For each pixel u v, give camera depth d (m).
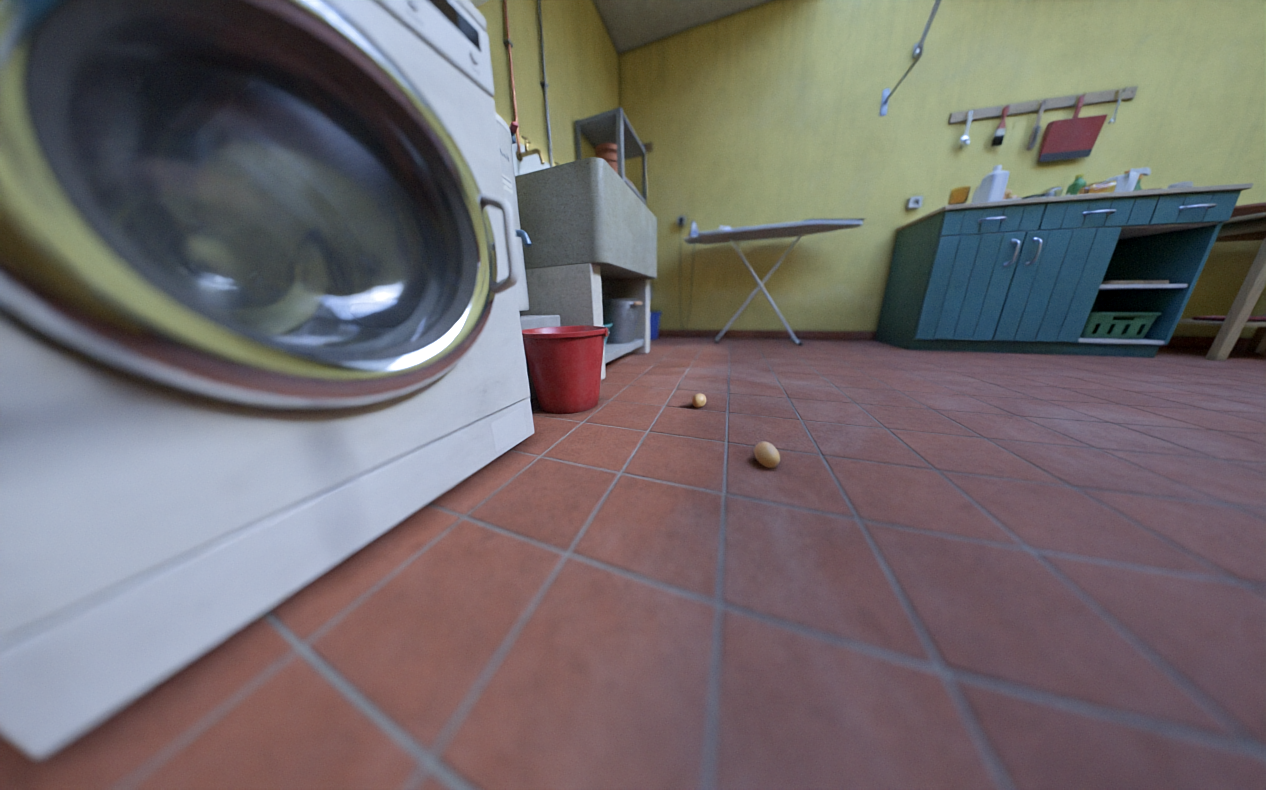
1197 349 1.553
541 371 0.811
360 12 0.309
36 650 0.166
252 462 0.266
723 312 2.569
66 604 0.176
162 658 0.217
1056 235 1.366
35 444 0.166
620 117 1.664
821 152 2.009
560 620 0.287
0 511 0.155
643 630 0.277
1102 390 0.908
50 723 0.169
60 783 0.164
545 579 0.333
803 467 0.546
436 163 0.386
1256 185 1.329
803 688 0.227
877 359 1.518
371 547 0.380
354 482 0.351
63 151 0.156
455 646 0.264
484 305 0.467
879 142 1.881
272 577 0.283
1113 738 0.179
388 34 0.338
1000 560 0.329
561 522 0.424
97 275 0.165
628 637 0.271
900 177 1.892
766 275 2.362
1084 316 1.405
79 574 0.182
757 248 2.330
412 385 0.372
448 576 0.338
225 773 0.178
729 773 0.184
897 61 1.735
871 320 2.183
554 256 1.115
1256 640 0.220
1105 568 0.306
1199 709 0.186
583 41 1.793
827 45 1.833
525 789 0.179
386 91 0.315
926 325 1.670
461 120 0.445
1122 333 1.476
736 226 2.340
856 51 1.791
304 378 0.267
